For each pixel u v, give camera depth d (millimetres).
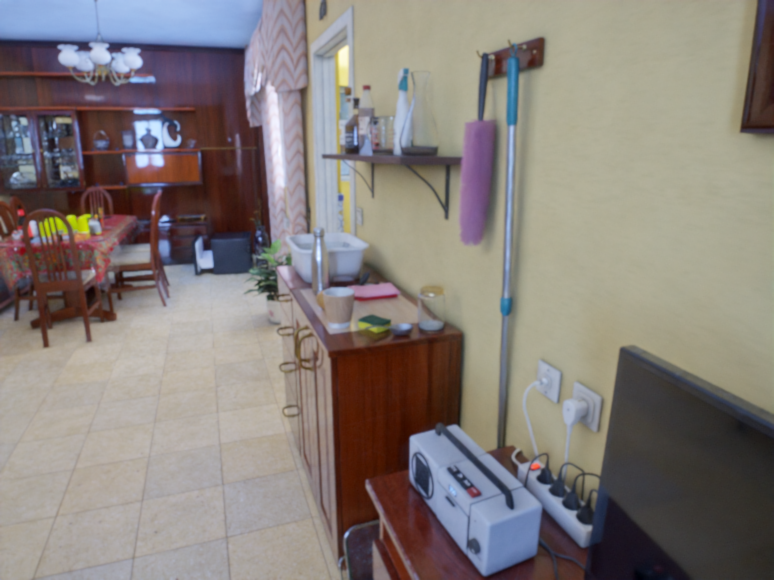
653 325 867
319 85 3188
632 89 860
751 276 693
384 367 1473
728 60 691
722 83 704
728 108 700
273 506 2019
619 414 679
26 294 4960
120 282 5245
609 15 889
